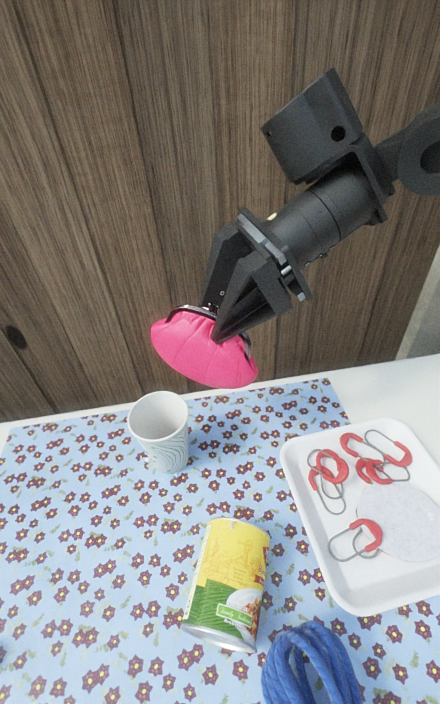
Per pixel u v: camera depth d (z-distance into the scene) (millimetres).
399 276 639
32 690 350
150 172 459
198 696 340
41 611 398
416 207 553
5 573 428
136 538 449
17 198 455
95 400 732
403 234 582
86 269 534
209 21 371
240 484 493
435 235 592
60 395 707
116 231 503
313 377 632
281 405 590
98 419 590
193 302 606
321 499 463
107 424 582
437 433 535
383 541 410
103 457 537
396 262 618
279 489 485
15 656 370
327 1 375
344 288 637
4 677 358
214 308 375
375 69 422
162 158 450
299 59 405
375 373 631
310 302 648
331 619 377
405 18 394
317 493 470
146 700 340
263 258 309
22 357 629
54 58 371
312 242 328
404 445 505
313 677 345
